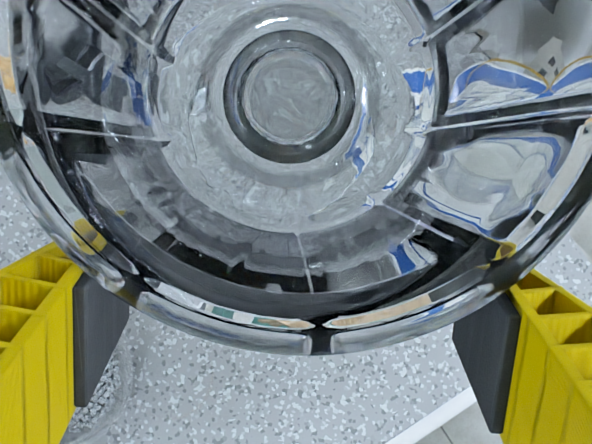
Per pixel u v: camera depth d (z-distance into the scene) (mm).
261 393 493
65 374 115
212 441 488
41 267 123
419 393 493
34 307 114
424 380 494
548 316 113
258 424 490
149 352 498
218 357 497
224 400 492
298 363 496
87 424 476
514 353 117
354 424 489
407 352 497
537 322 111
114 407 492
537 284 129
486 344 126
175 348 498
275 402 492
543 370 105
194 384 494
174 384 494
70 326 116
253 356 497
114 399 483
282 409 491
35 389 100
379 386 493
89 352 120
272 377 495
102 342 128
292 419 490
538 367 107
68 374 116
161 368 496
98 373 127
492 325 123
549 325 113
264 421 490
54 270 123
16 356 92
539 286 128
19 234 512
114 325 137
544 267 507
